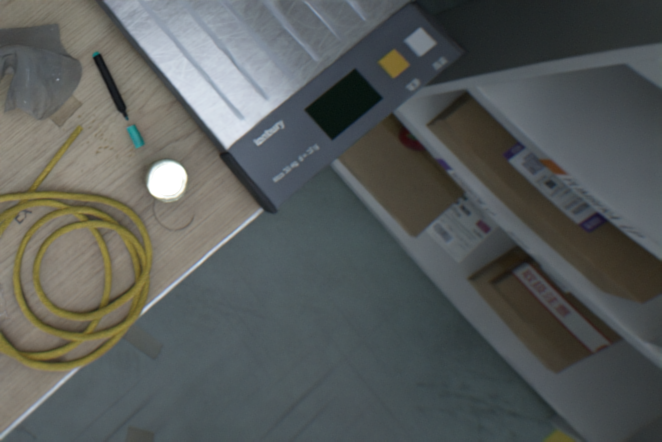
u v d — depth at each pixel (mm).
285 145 732
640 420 1455
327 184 1643
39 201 750
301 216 1625
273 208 714
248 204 762
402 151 1538
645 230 848
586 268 1026
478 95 895
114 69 799
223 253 1604
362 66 754
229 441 1511
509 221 1068
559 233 1012
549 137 871
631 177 861
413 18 767
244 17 738
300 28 735
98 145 777
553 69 749
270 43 731
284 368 1546
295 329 1565
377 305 1579
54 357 717
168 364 1546
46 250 749
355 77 750
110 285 733
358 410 1529
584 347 1435
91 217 758
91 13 817
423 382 1544
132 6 741
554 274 1066
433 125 1079
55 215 745
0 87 794
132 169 771
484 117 1051
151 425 1517
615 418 1453
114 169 771
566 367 1448
